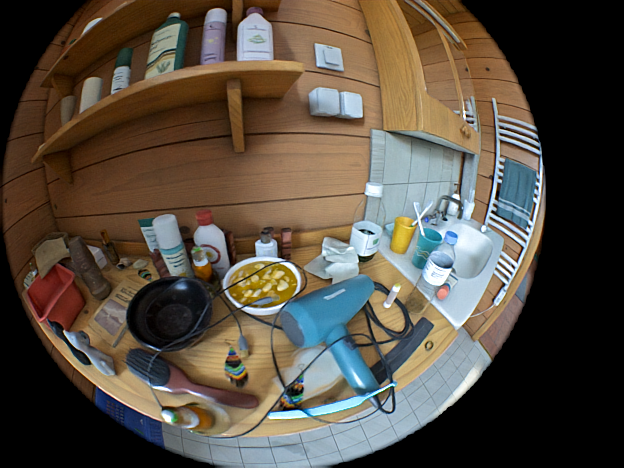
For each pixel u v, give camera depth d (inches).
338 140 16.64
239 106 10.35
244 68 7.70
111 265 13.64
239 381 5.54
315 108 13.90
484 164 17.74
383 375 4.41
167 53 8.12
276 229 18.76
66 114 6.49
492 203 15.03
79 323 4.40
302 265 16.22
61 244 9.43
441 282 6.44
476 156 18.31
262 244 14.62
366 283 10.06
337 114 15.07
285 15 11.07
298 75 8.77
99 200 14.09
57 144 6.35
